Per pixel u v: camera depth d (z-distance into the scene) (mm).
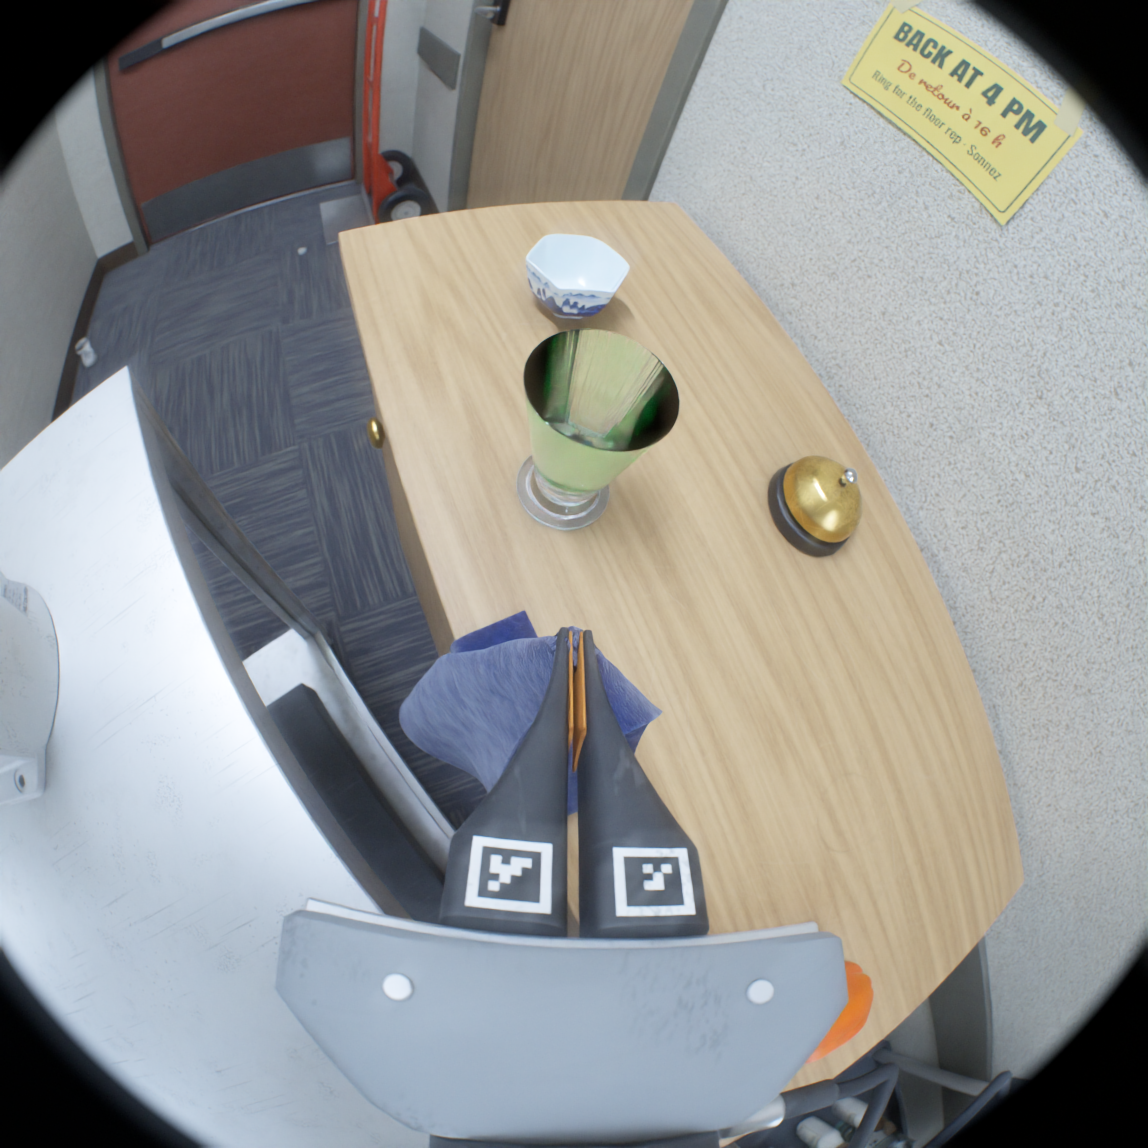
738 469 418
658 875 104
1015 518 341
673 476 401
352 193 1735
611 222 520
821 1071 240
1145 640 223
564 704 150
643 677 340
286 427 1297
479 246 461
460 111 1097
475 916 90
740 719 342
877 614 398
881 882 314
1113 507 242
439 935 83
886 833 330
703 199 550
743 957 84
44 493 259
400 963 75
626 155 692
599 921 96
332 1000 65
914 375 399
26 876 156
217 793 234
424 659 1166
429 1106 50
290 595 821
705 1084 58
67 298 1066
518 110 925
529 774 125
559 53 691
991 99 176
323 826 252
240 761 245
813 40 282
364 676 1122
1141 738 222
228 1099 139
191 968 183
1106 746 262
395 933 81
